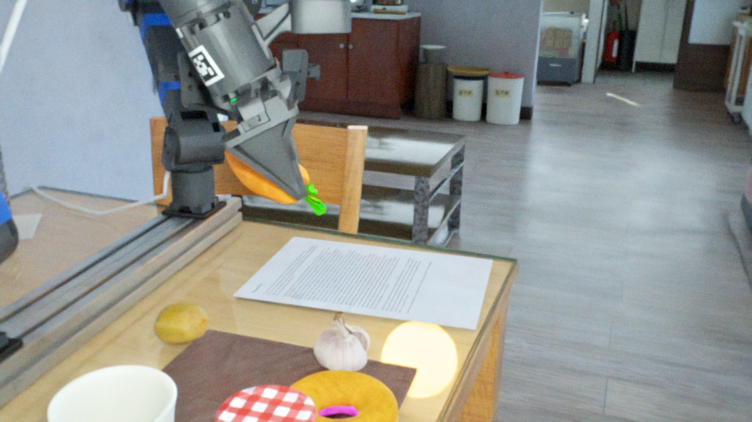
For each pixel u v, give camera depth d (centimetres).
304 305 83.8
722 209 358.2
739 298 259.0
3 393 63.3
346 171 129.3
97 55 181.6
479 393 100.1
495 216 340.0
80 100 178.1
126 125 195.7
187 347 73.9
